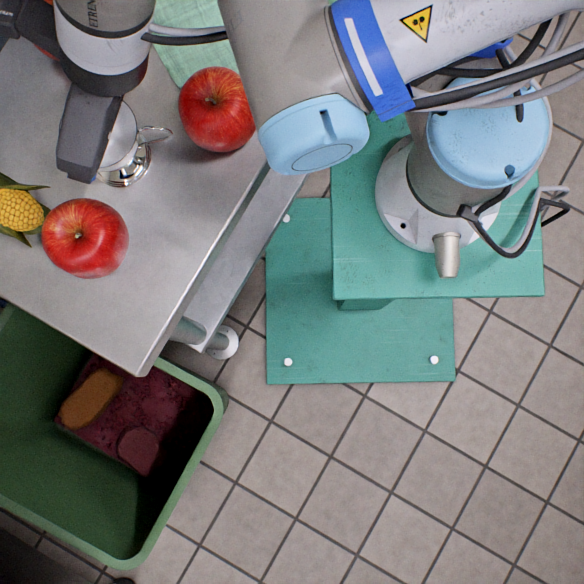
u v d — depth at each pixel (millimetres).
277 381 1529
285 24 363
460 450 1526
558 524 1509
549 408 1537
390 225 678
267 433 1528
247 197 678
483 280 692
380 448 1526
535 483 1519
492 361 1548
